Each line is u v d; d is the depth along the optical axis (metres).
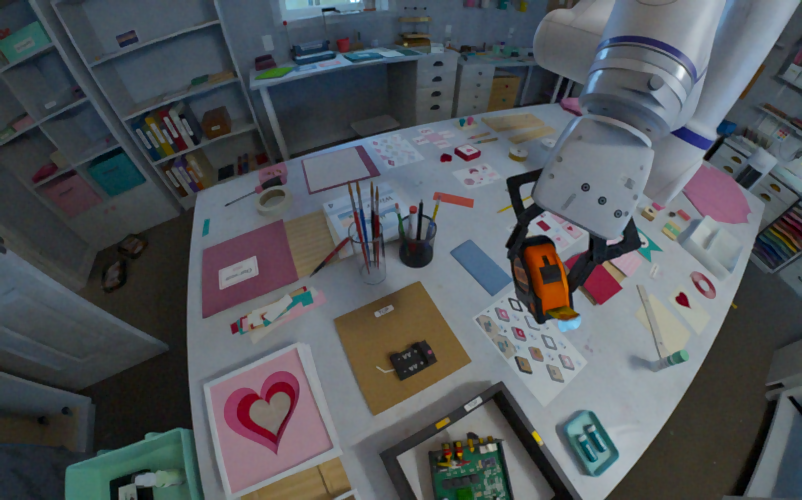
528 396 0.409
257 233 0.627
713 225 0.666
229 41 1.272
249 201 0.730
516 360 0.450
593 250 0.239
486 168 0.838
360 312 0.506
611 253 0.233
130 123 1.275
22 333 0.579
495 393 0.376
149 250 1.597
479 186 0.775
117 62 1.129
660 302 0.515
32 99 0.810
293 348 0.433
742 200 0.820
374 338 0.473
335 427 0.378
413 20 1.817
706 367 1.074
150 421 0.913
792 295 1.322
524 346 0.467
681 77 0.145
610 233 0.219
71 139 1.125
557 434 0.365
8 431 0.526
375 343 0.467
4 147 0.817
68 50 0.786
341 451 0.337
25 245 0.942
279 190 0.726
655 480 0.779
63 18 0.676
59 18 0.659
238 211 0.702
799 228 1.154
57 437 0.687
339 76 2.060
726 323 1.233
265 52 1.637
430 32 2.102
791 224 1.245
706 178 0.908
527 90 3.189
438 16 2.011
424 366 0.429
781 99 1.194
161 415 0.941
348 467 0.340
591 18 0.267
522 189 0.772
